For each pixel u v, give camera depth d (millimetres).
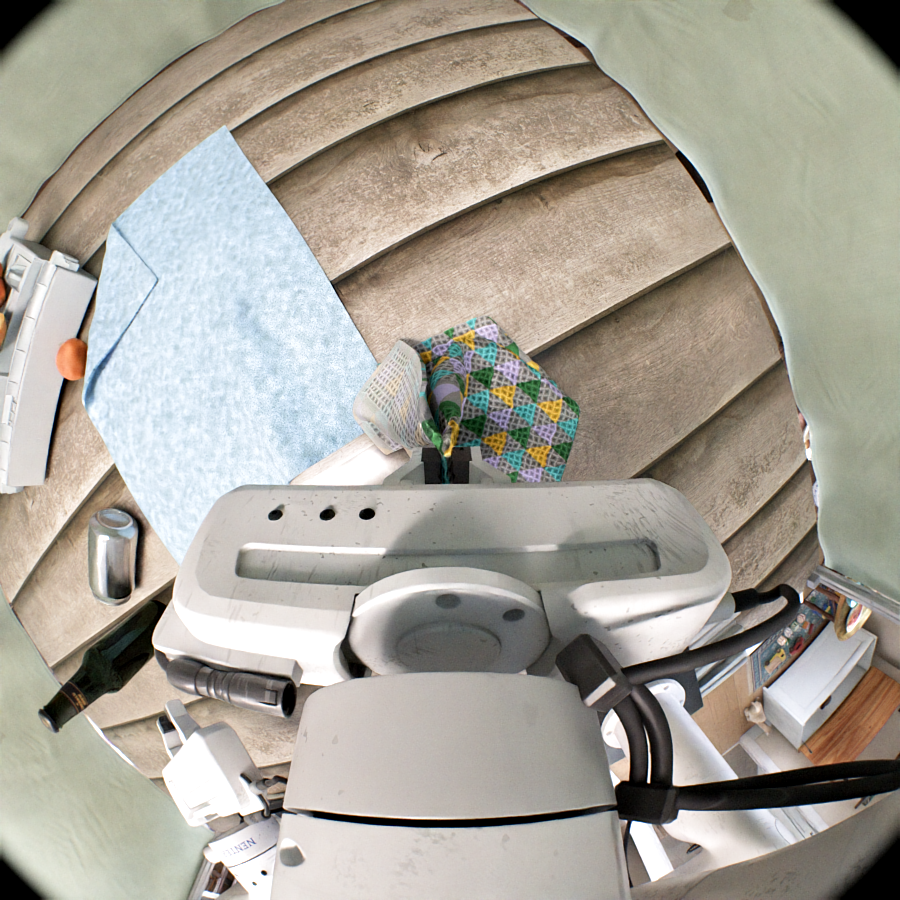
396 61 282
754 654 1353
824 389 294
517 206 318
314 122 294
